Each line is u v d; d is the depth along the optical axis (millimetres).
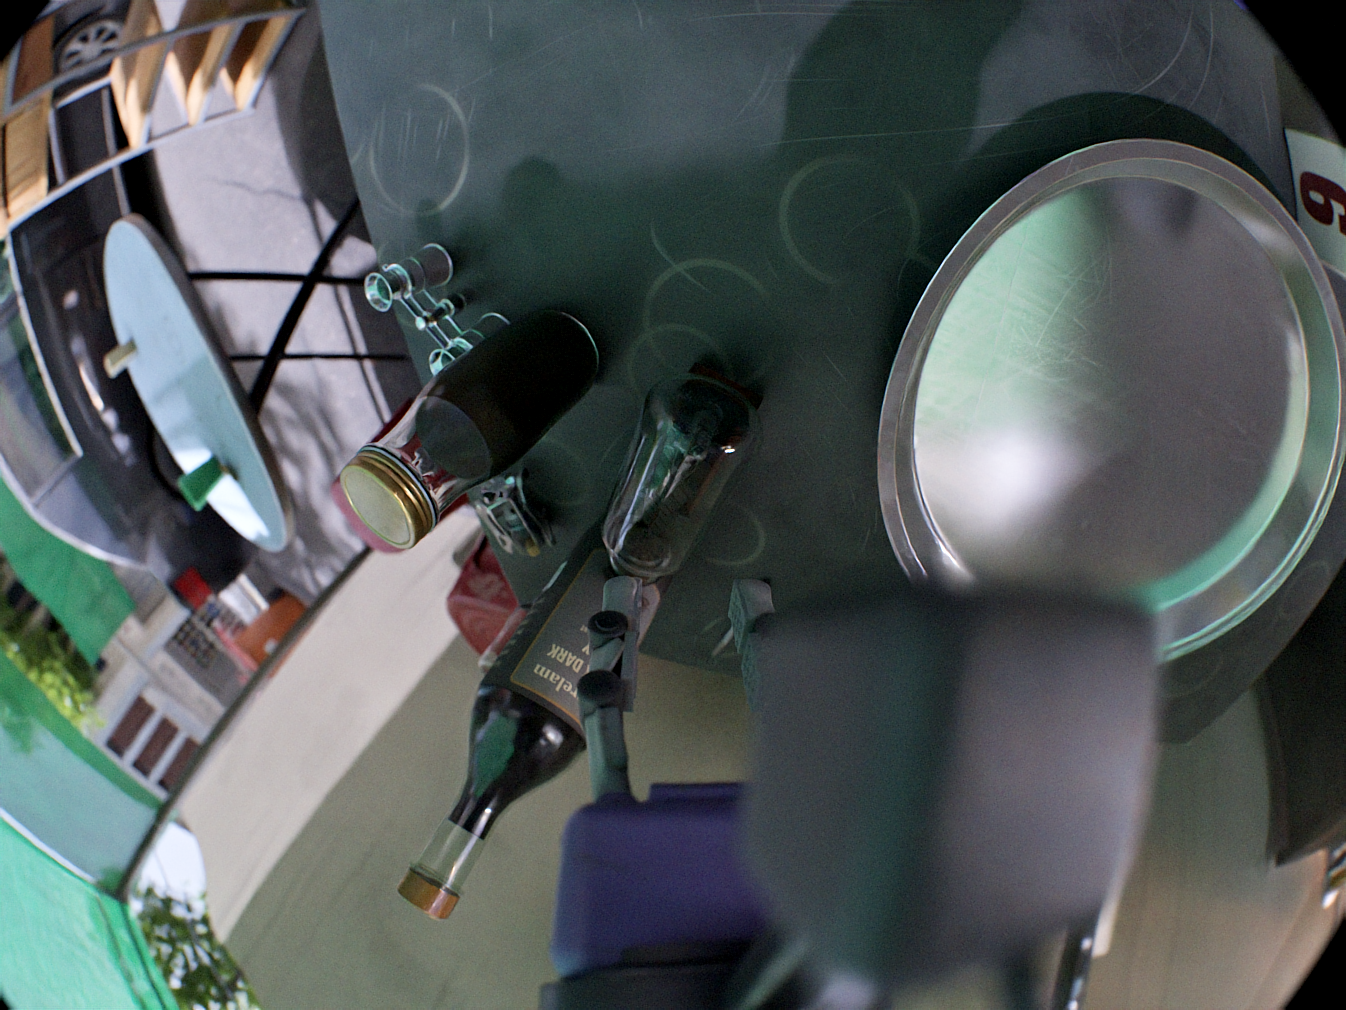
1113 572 207
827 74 129
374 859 863
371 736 1116
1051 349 160
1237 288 82
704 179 182
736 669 431
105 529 1442
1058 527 211
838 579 311
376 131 205
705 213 193
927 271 171
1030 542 226
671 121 167
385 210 245
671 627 425
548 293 253
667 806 92
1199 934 266
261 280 680
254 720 1173
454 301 258
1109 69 64
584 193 205
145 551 1671
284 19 551
